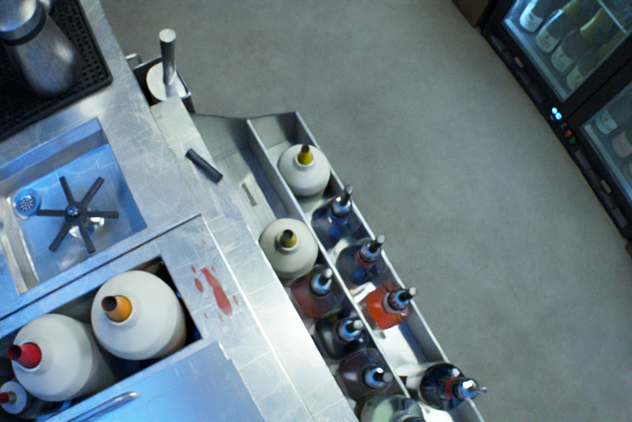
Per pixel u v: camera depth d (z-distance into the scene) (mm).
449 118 1659
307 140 940
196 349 530
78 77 606
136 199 575
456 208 1566
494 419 1380
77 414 496
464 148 1630
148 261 558
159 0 1727
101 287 503
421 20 1774
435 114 1660
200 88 1629
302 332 588
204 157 644
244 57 1675
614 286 1525
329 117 1628
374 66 1698
